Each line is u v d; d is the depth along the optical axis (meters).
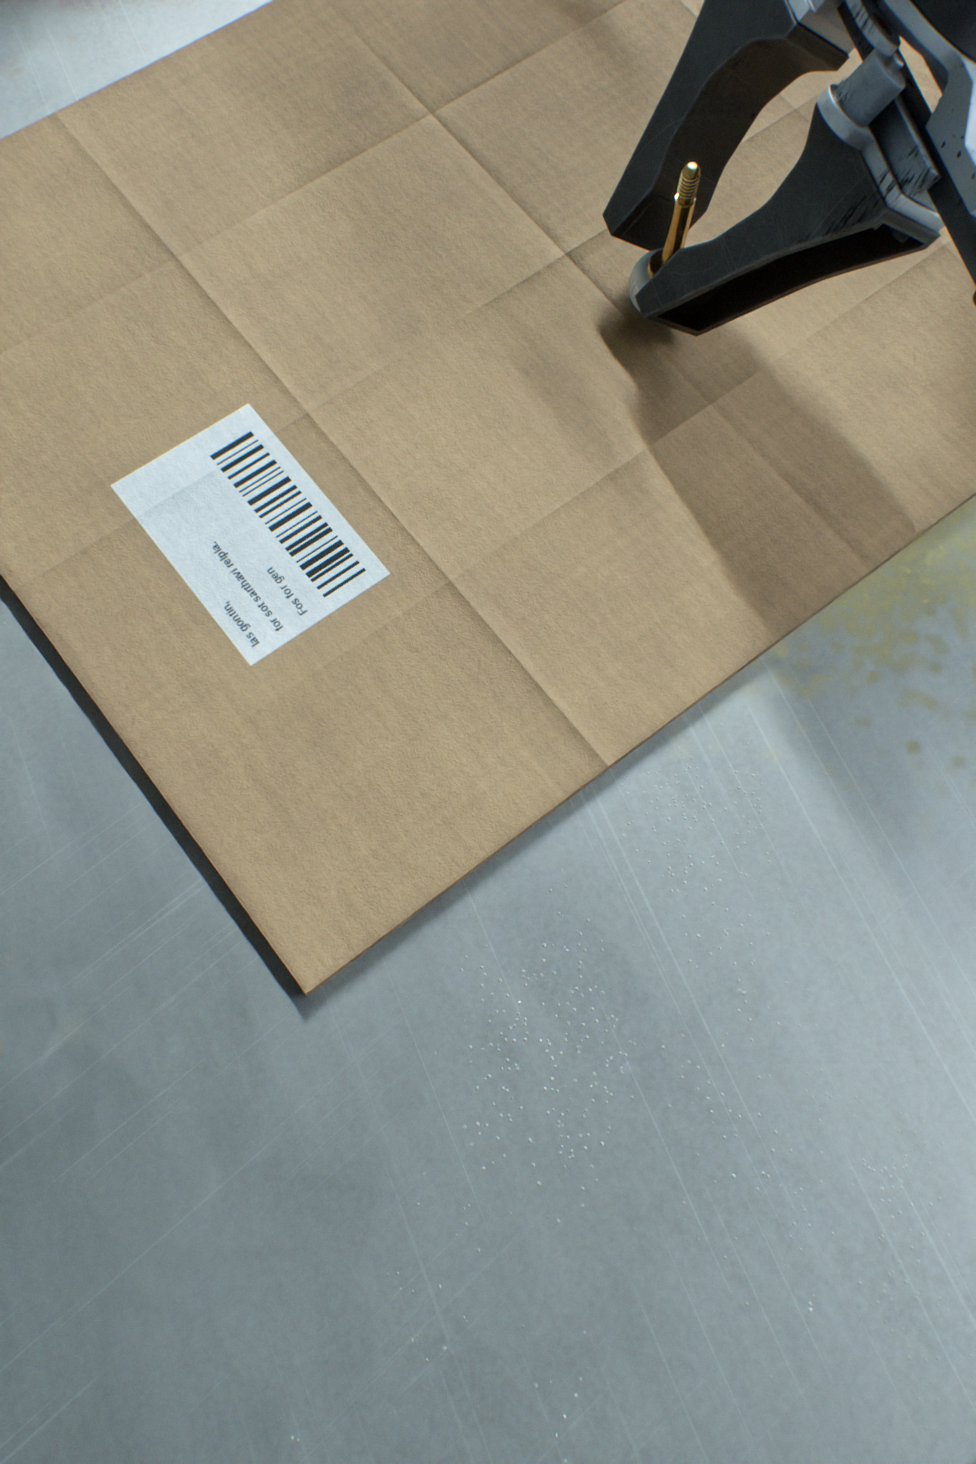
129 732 0.363
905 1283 0.322
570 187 0.442
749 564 0.391
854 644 0.387
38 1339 0.311
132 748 0.362
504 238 0.433
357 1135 0.330
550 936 0.351
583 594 0.385
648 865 0.359
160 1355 0.310
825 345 0.421
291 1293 0.316
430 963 0.347
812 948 0.352
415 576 0.385
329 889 0.349
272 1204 0.323
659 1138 0.332
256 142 0.444
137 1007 0.340
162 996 0.341
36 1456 0.302
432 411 0.407
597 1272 0.320
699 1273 0.321
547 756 0.365
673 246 0.402
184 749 0.362
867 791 0.369
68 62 0.459
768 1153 0.332
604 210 0.412
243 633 0.376
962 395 0.416
